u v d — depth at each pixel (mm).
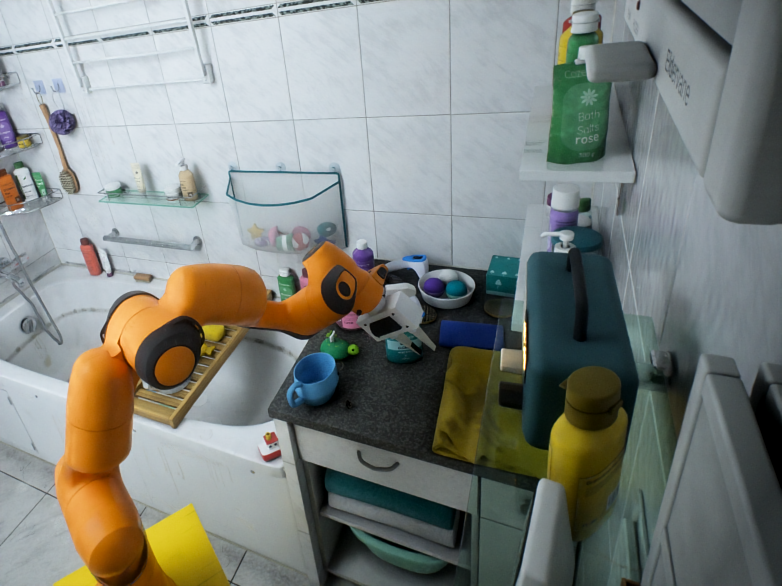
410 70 1500
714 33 141
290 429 1346
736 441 173
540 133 934
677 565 221
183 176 1992
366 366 1390
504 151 1482
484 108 1454
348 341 1492
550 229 1067
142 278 2469
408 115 1564
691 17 163
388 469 1210
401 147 1621
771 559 142
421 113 1542
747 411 182
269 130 1818
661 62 186
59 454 2170
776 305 280
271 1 1599
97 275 2635
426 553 1381
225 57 1765
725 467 172
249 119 1835
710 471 191
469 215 1619
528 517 328
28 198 2553
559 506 318
